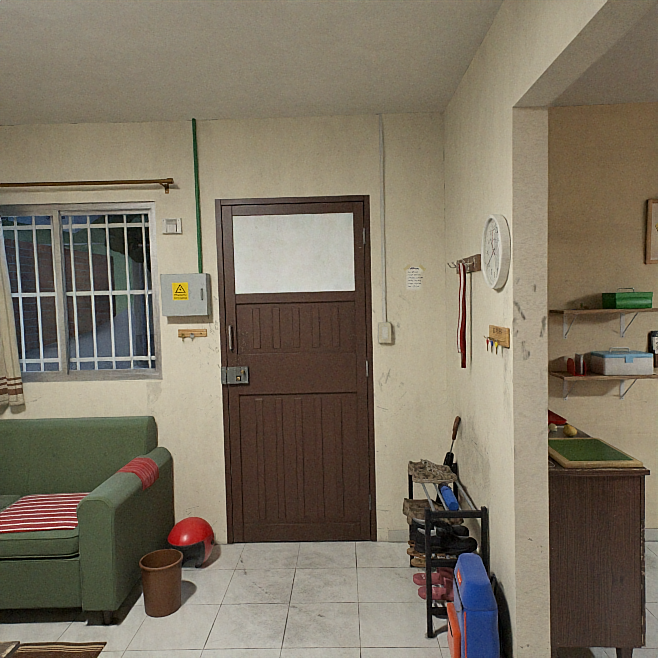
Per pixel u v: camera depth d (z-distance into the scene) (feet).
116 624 8.239
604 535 6.758
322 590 8.986
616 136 10.117
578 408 10.435
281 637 7.795
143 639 7.856
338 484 10.689
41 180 10.448
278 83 8.646
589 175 10.171
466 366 8.753
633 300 9.720
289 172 10.313
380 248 10.353
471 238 8.210
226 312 10.512
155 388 10.631
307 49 7.496
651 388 10.376
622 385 10.375
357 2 6.346
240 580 9.374
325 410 10.628
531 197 6.209
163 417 10.662
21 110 9.649
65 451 10.096
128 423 10.157
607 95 9.646
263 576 9.484
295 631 7.923
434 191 10.262
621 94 9.624
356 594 8.842
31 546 8.095
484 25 6.980
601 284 10.284
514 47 6.052
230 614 8.390
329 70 8.202
